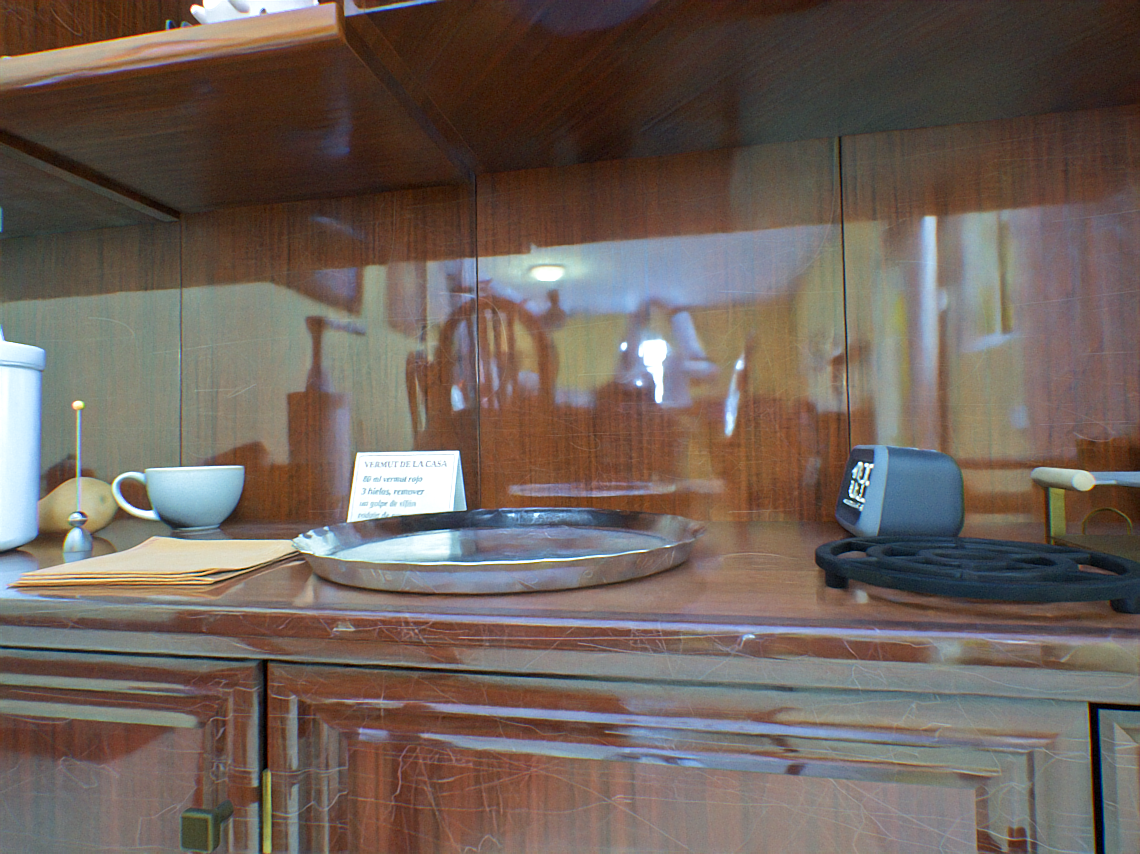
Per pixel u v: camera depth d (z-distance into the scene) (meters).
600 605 0.367
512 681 0.355
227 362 0.898
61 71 0.580
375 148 0.731
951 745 0.315
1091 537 0.522
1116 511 0.531
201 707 0.398
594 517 0.691
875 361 0.731
